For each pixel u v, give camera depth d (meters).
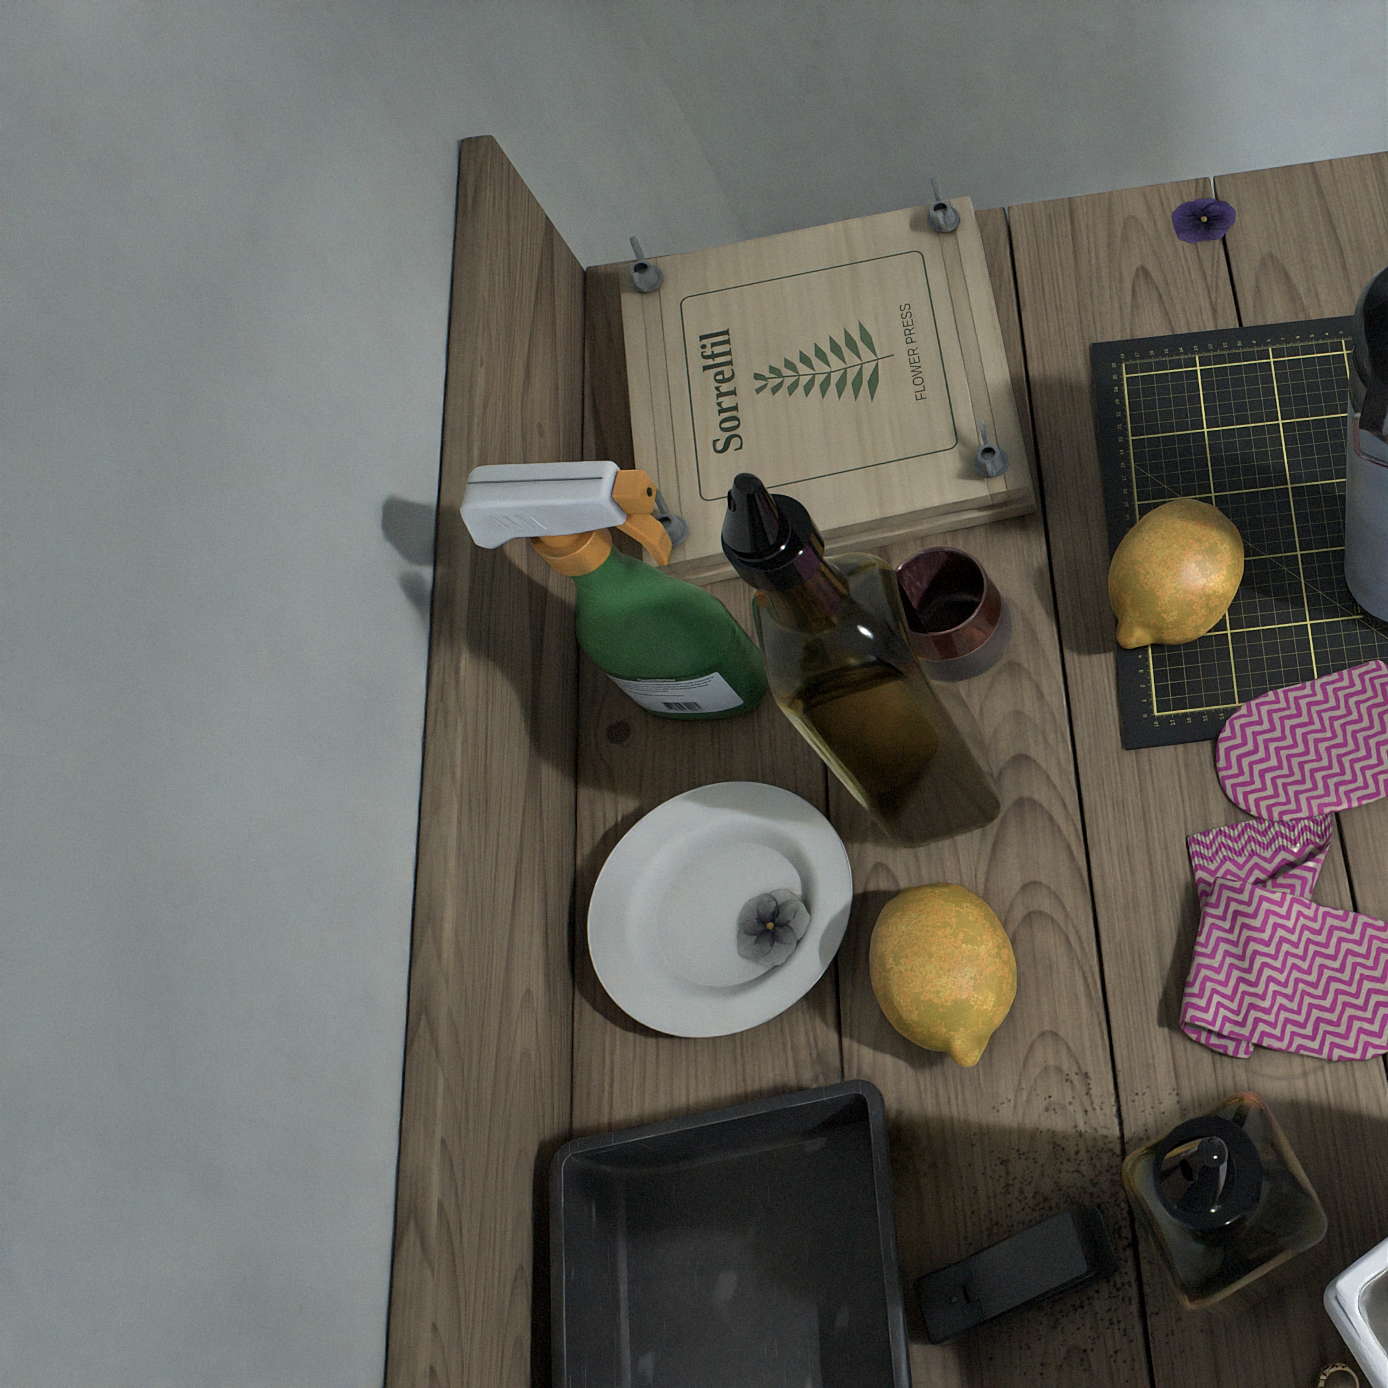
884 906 0.778
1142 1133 0.779
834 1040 0.800
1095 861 0.838
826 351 0.934
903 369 0.928
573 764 0.863
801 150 1.437
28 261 0.533
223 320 0.639
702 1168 0.772
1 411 0.509
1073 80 1.418
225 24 0.677
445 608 0.769
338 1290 0.609
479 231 0.866
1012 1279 0.719
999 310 0.989
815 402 0.919
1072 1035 0.800
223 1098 0.561
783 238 0.970
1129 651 0.885
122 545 0.556
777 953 0.809
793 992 0.791
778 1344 0.738
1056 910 0.827
